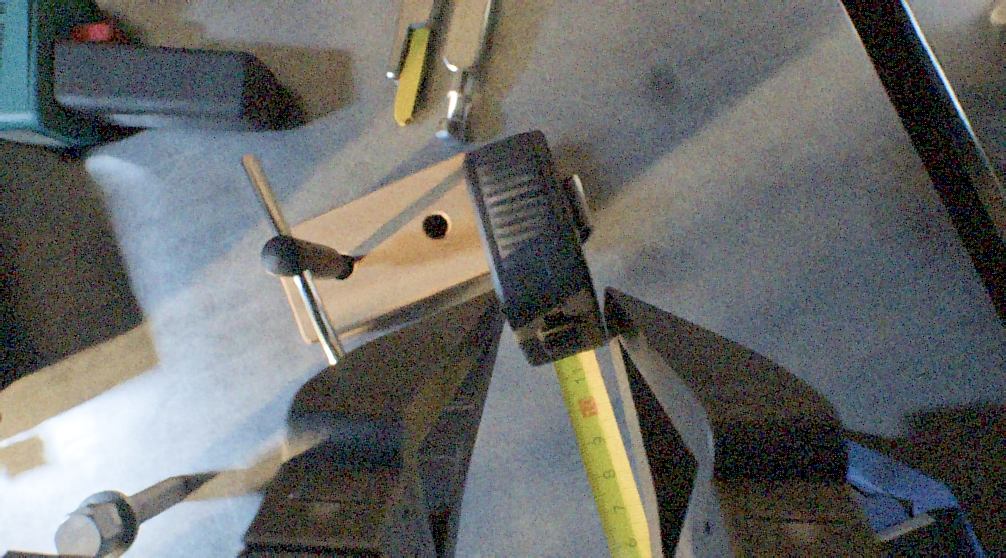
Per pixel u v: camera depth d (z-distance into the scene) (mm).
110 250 273
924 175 256
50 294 272
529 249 108
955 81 279
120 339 269
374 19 276
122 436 264
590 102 267
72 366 269
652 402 113
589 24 270
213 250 270
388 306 229
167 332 268
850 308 253
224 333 266
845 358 251
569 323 112
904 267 253
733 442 67
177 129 276
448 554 100
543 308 110
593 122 266
